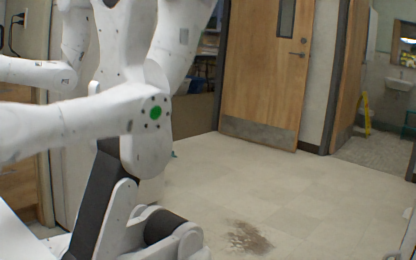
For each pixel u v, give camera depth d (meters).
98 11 0.829
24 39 1.622
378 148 4.012
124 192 0.908
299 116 3.427
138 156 0.873
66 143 0.568
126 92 0.650
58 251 0.929
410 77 4.747
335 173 3.065
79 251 0.895
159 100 0.675
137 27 0.810
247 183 2.704
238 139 3.832
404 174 3.156
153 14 0.827
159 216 1.196
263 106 3.631
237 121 3.834
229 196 2.454
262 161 3.221
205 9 0.674
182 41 0.668
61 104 0.566
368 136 4.561
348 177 2.988
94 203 0.905
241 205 2.334
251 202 2.390
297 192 2.608
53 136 0.538
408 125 4.614
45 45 1.508
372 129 5.025
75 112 0.568
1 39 1.661
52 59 1.535
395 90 4.942
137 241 1.191
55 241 1.079
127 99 0.632
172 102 5.404
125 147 0.861
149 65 0.699
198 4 0.654
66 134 0.555
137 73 0.842
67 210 1.665
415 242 0.814
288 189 2.652
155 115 0.680
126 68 0.828
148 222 1.189
